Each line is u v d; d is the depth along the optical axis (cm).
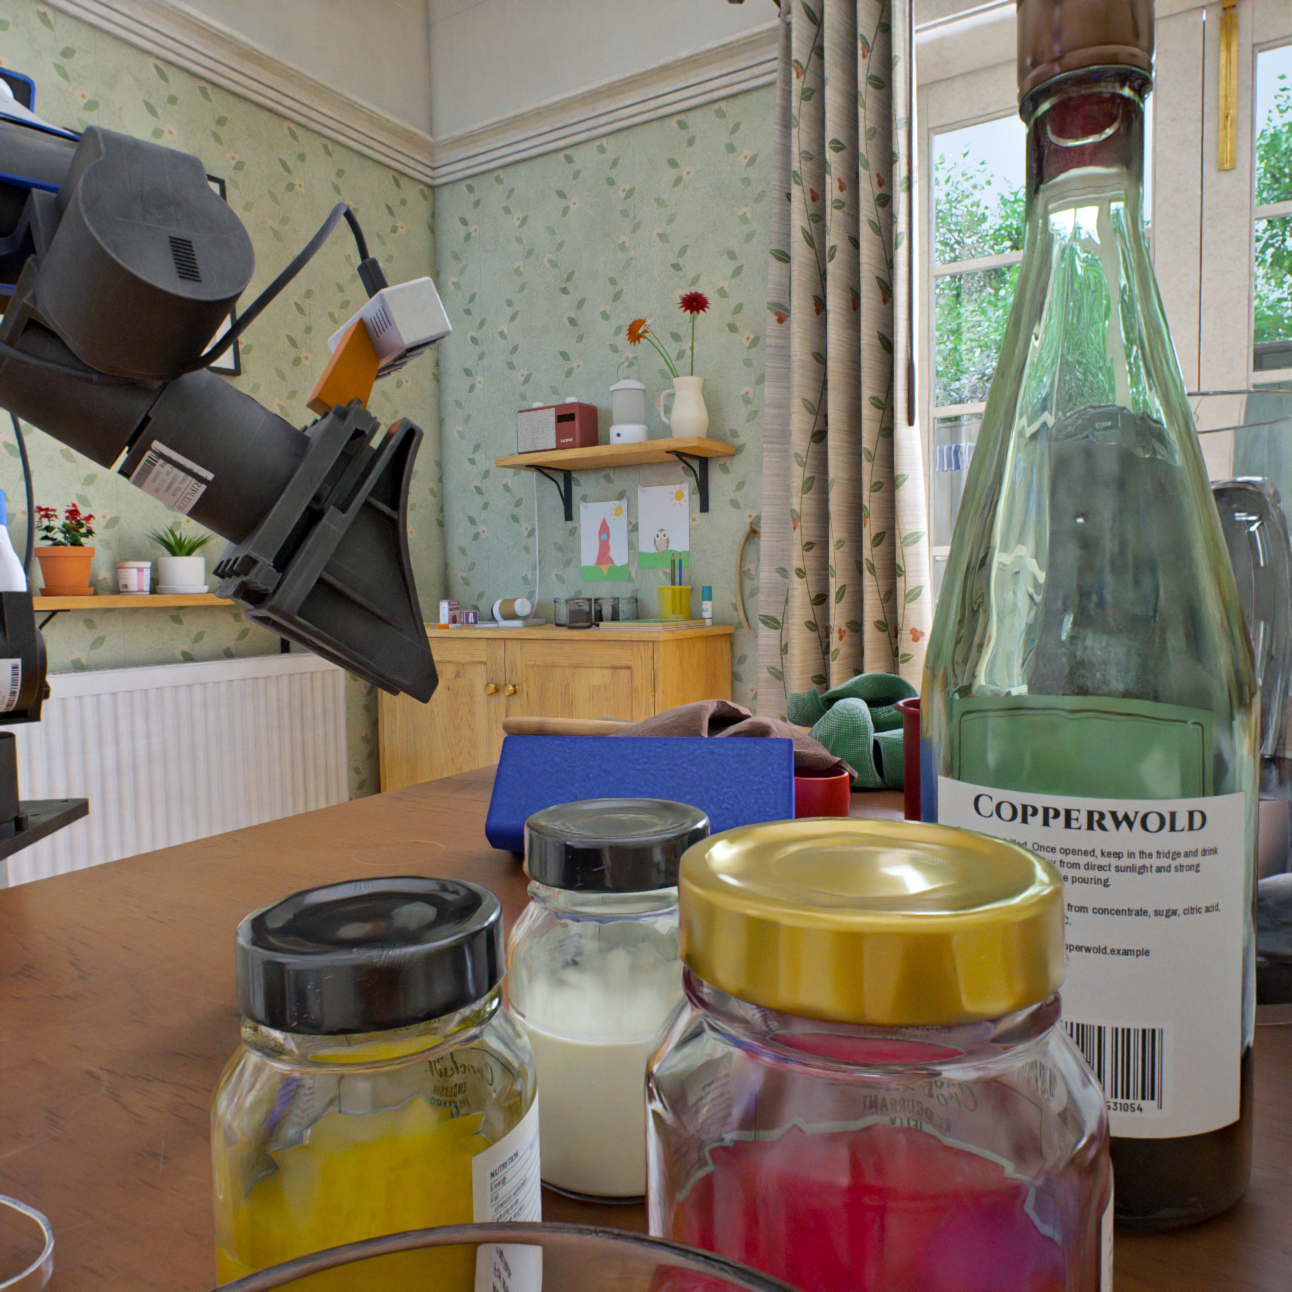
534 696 231.4
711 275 239.7
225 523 40.5
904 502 202.1
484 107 273.3
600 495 260.5
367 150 261.1
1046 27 23.5
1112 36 22.9
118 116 205.4
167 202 33.3
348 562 41.8
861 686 81.2
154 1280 21.4
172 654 217.5
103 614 204.2
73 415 37.0
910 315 201.0
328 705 242.7
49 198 35.3
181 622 219.2
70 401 36.7
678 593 237.2
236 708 220.3
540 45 262.2
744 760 51.6
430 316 41.7
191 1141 26.8
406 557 42.4
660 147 245.0
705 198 239.3
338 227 255.3
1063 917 14.1
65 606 181.2
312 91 240.9
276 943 17.0
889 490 212.5
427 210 282.7
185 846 58.2
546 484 269.7
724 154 236.0
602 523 260.5
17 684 55.3
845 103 208.8
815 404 216.9
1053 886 14.0
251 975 16.8
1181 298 207.6
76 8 196.2
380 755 259.0
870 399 205.3
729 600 242.3
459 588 288.6
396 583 43.1
